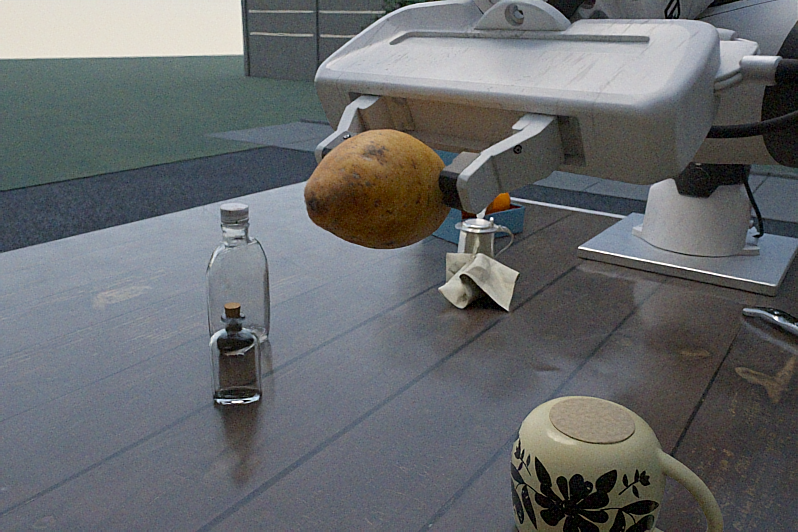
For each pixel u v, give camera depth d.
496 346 0.754
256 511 0.491
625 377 0.693
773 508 0.507
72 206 4.249
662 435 0.594
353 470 0.538
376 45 0.372
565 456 0.424
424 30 0.368
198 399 0.635
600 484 0.414
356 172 0.244
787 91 0.359
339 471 0.536
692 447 0.578
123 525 0.475
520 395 0.654
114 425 0.592
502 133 0.306
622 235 1.119
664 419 0.619
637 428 0.443
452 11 0.356
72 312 0.820
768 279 0.931
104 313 0.819
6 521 0.477
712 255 1.019
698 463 0.557
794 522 0.493
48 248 1.048
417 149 0.266
